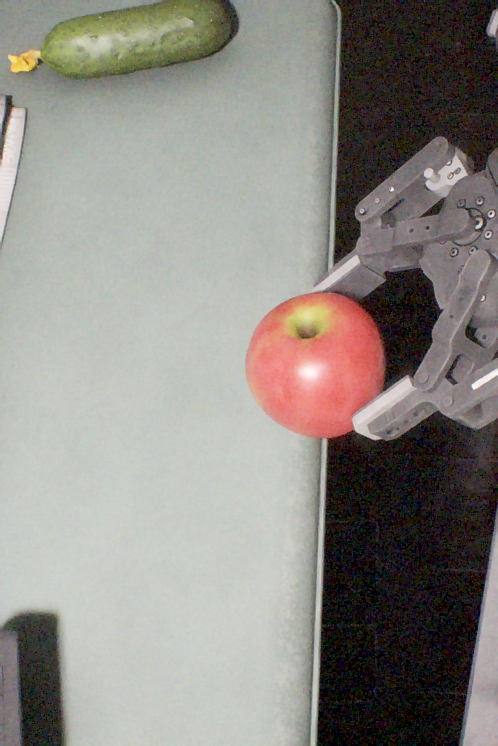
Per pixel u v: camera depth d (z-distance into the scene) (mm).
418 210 639
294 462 768
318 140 925
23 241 868
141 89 951
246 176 899
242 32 985
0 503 752
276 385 599
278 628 706
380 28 2058
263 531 739
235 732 671
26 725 675
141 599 716
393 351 1692
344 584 1331
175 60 946
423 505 1559
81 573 726
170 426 781
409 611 1480
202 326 824
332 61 986
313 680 706
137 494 754
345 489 1574
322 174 911
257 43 978
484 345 591
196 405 789
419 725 1403
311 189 895
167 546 734
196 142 918
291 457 769
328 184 914
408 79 1989
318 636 721
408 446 1608
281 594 717
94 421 784
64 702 682
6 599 717
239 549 733
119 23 925
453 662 1444
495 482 1576
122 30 924
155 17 927
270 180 896
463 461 1594
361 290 645
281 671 692
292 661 698
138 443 774
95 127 929
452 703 1416
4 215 875
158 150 915
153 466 765
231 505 749
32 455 771
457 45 2032
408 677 1434
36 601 716
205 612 711
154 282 846
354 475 1585
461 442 1610
